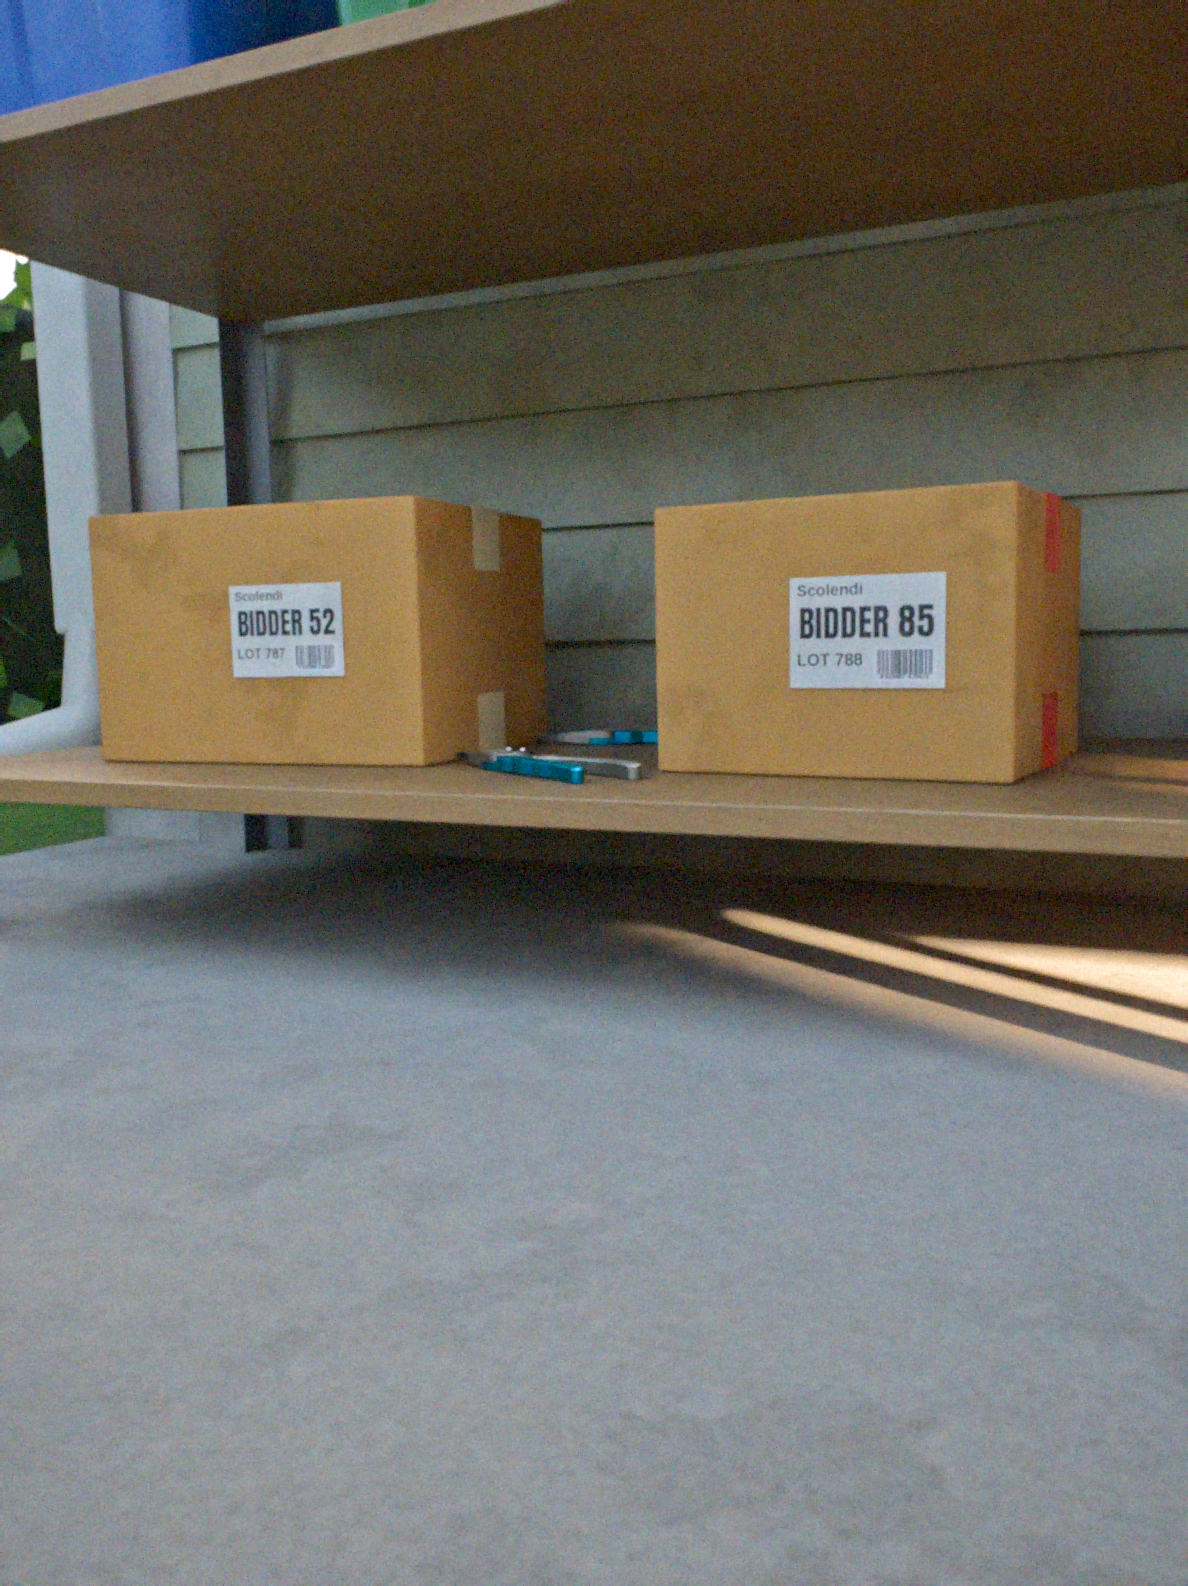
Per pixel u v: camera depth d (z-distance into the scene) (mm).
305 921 1099
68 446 1475
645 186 1010
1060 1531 339
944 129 908
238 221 1072
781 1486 360
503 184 999
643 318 1263
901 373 1160
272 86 813
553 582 1333
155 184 982
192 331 1484
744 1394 403
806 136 915
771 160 960
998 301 1124
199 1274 488
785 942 987
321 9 1055
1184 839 631
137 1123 644
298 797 852
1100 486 1102
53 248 1134
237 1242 513
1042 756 853
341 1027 796
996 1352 424
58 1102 676
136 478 1541
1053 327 1105
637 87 827
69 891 1258
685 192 1026
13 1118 654
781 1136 609
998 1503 351
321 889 1240
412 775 914
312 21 1047
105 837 1608
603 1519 348
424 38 754
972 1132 608
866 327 1172
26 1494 363
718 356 1231
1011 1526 342
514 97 838
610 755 1033
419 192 1012
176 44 922
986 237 1127
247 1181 571
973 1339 432
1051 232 1105
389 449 1401
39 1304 468
